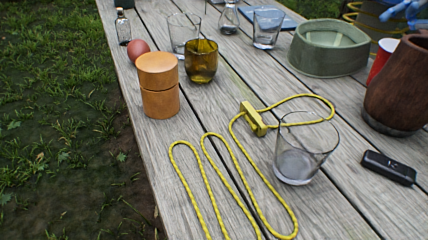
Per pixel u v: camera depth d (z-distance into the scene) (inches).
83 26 96.13
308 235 14.49
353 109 22.85
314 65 25.63
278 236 14.19
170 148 18.52
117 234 42.92
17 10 111.36
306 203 15.95
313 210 15.62
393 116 18.97
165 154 18.38
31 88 70.95
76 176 50.81
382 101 19.16
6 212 44.80
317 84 25.48
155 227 44.04
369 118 20.92
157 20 35.32
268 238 14.42
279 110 22.37
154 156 18.22
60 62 80.50
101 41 92.13
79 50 85.38
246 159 18.33
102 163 53.35
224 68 26.94
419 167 18.31
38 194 47.62
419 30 19.60
